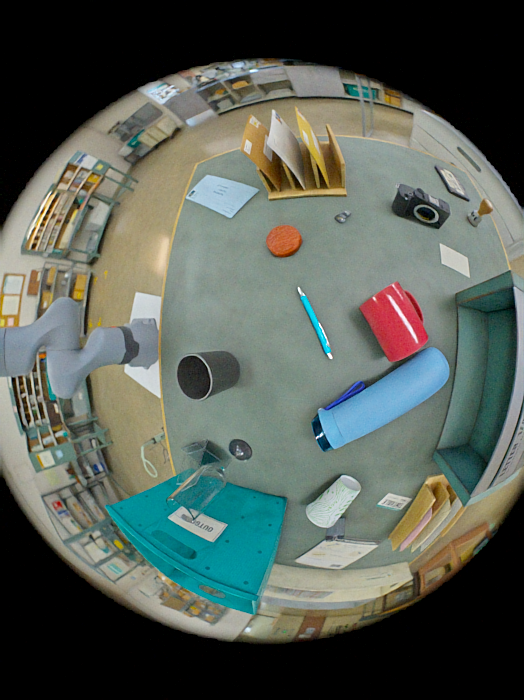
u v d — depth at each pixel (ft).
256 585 0.363
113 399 6.280
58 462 3.296
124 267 5.671
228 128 3.990
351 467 1.031
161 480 5.630
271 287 1.148
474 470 0.417
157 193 5.144
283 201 1.081
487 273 0.586
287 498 1.185
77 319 0.966
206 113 4.478
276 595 0.947
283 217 1.092
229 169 1.205
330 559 1.043
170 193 4.858
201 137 4.466
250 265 1.184
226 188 1.203
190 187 1.353
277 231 1.063
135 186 5.978
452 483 0.479
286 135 0.685
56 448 3.462
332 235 1.003
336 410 0.908
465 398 0.730
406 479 0.889
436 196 0.659
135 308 2.026
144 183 5.640
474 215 0.462
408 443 0.902
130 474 6.668
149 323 1.895
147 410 5.380
